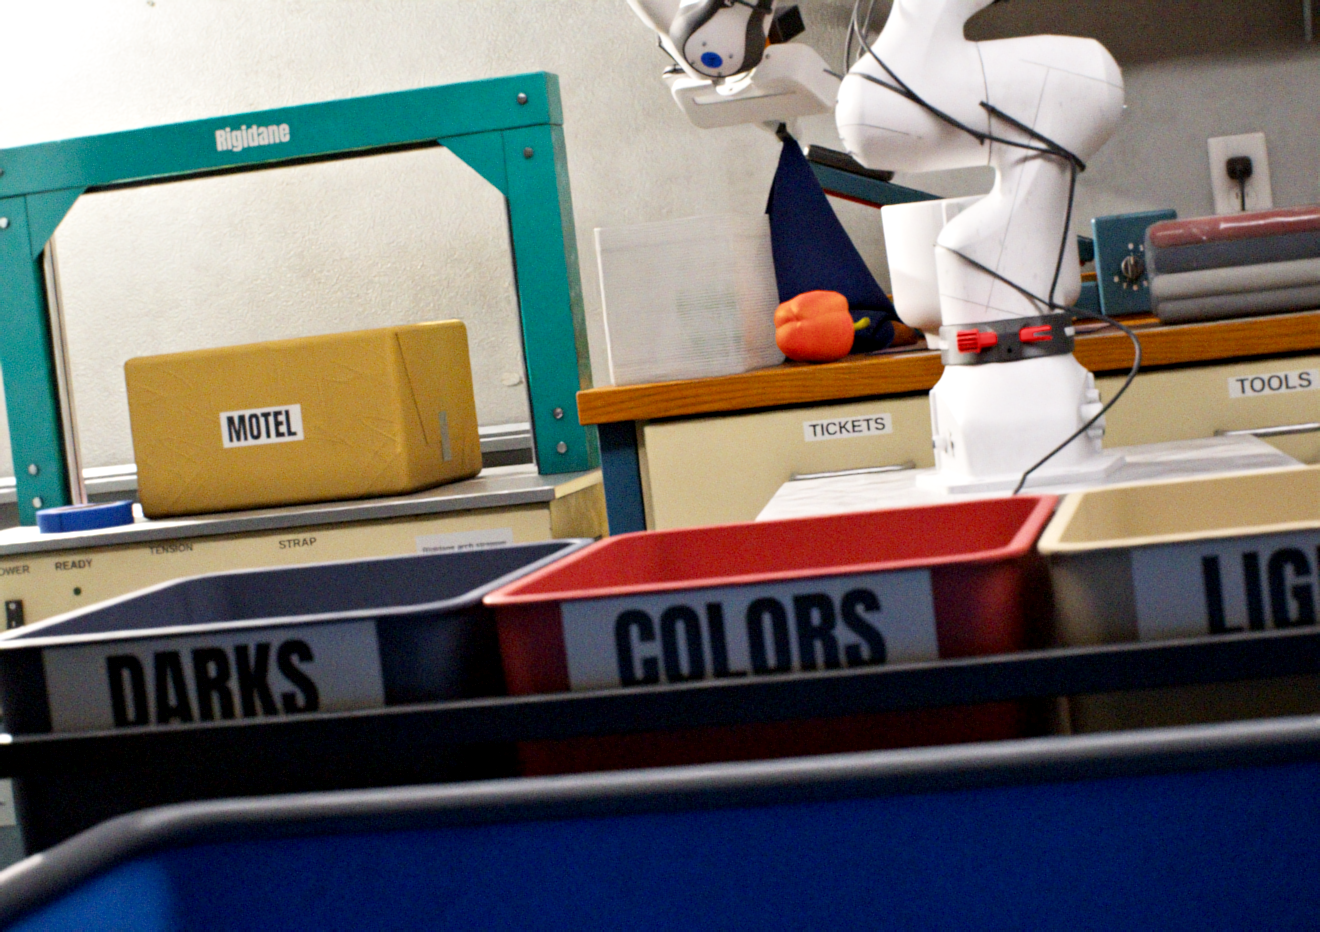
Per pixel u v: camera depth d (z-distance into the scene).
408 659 1.498
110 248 3.614
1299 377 2.678
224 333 3.590
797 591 1.450
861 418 2.769
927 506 1.781
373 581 1.860
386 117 3.167
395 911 1.455
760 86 2.977
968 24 3.366
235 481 3.118
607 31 3.458
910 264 2.807
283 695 1.512
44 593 3.075
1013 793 1.378
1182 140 3.323
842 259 3.073
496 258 3.508
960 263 2.400
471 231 3.512
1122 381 2.714
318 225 3.553
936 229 2.776
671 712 1.446
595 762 1.482
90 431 3.638
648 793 1.410
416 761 1.503
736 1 2.756
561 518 2.992
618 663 1.472
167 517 3.151
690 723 1.444
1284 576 1.398
